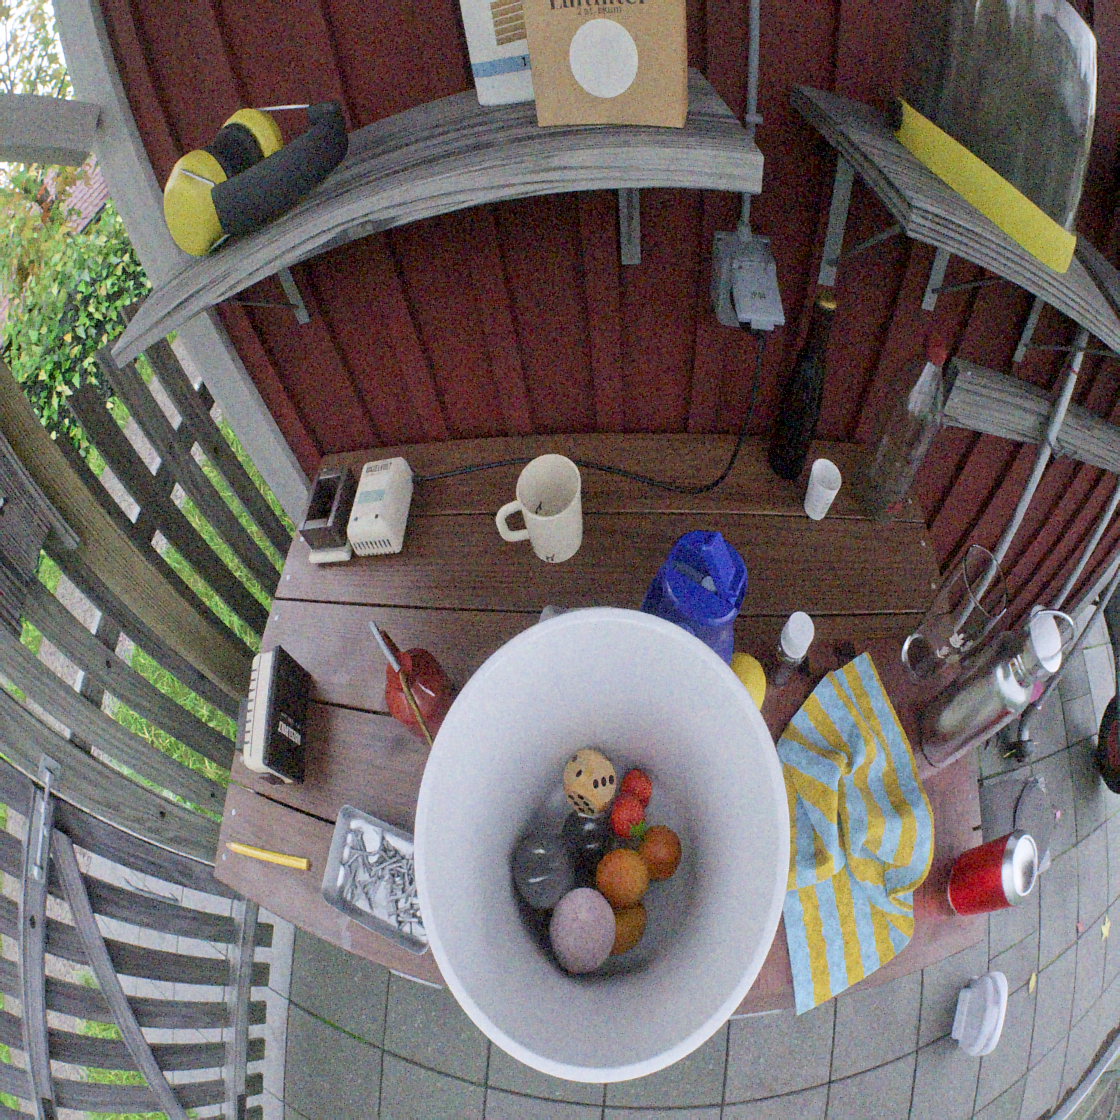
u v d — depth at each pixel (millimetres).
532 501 617
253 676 501
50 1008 240
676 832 433
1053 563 745
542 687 299
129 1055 420
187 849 797
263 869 464
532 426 727
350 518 613
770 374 608
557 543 574
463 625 583
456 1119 896
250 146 279
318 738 539
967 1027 629
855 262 450
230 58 290
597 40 195
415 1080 956
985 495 663
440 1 294
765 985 351
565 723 360
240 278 271
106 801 568
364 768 515
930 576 506
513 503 561
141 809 670
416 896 442
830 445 627
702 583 298
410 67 356
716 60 318
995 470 610
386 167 267
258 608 1163
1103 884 566
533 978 271
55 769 437
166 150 342
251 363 662
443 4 297
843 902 364
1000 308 398
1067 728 947
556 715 342
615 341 594
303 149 250
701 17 298
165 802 751
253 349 621
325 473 660
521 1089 934
